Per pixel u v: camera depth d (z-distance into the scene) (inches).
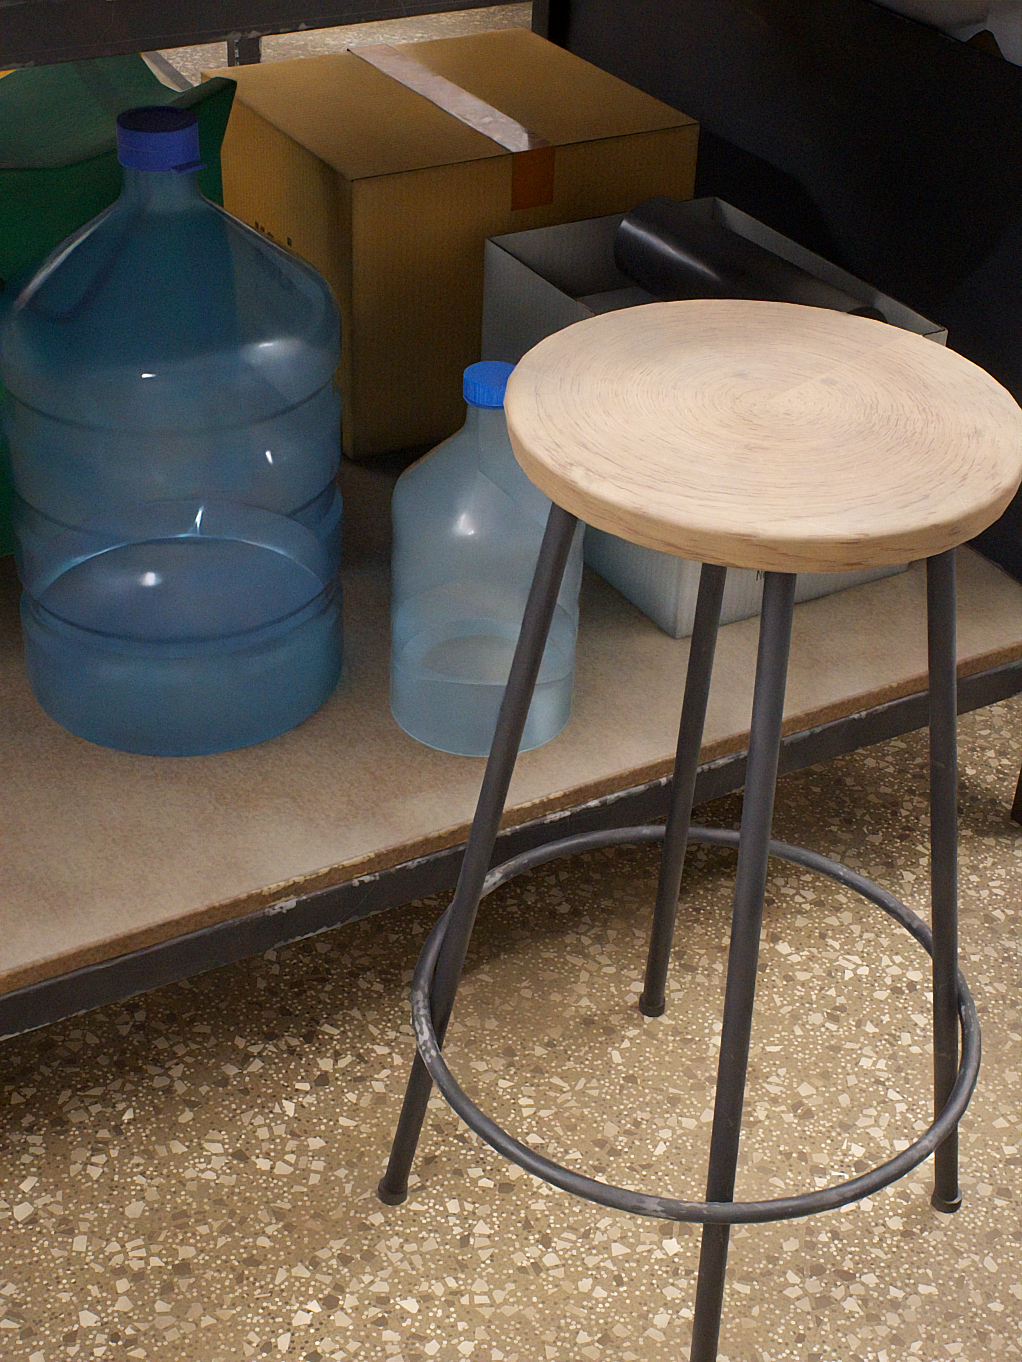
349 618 73.99
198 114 72.82
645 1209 53.71
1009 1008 72.89
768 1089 69.17
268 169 83.62
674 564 72.28
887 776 84.08
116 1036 70.03
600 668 71.95
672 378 50.49
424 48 90.87
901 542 45.22
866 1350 60.45
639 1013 71.99
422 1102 62.03
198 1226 63.35
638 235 78.68
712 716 69.80
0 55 44.69
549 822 66.08
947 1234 64.22
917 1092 69.30
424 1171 65.58
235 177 86.74
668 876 67.01
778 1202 53.84
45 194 70.38
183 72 154.24
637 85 93.22
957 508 45.81
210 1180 64.91
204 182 74.31
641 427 48.26
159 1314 60.54
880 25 78.17
